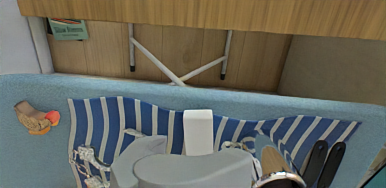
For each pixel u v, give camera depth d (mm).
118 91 325
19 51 1034
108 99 328
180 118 340
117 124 351
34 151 389
